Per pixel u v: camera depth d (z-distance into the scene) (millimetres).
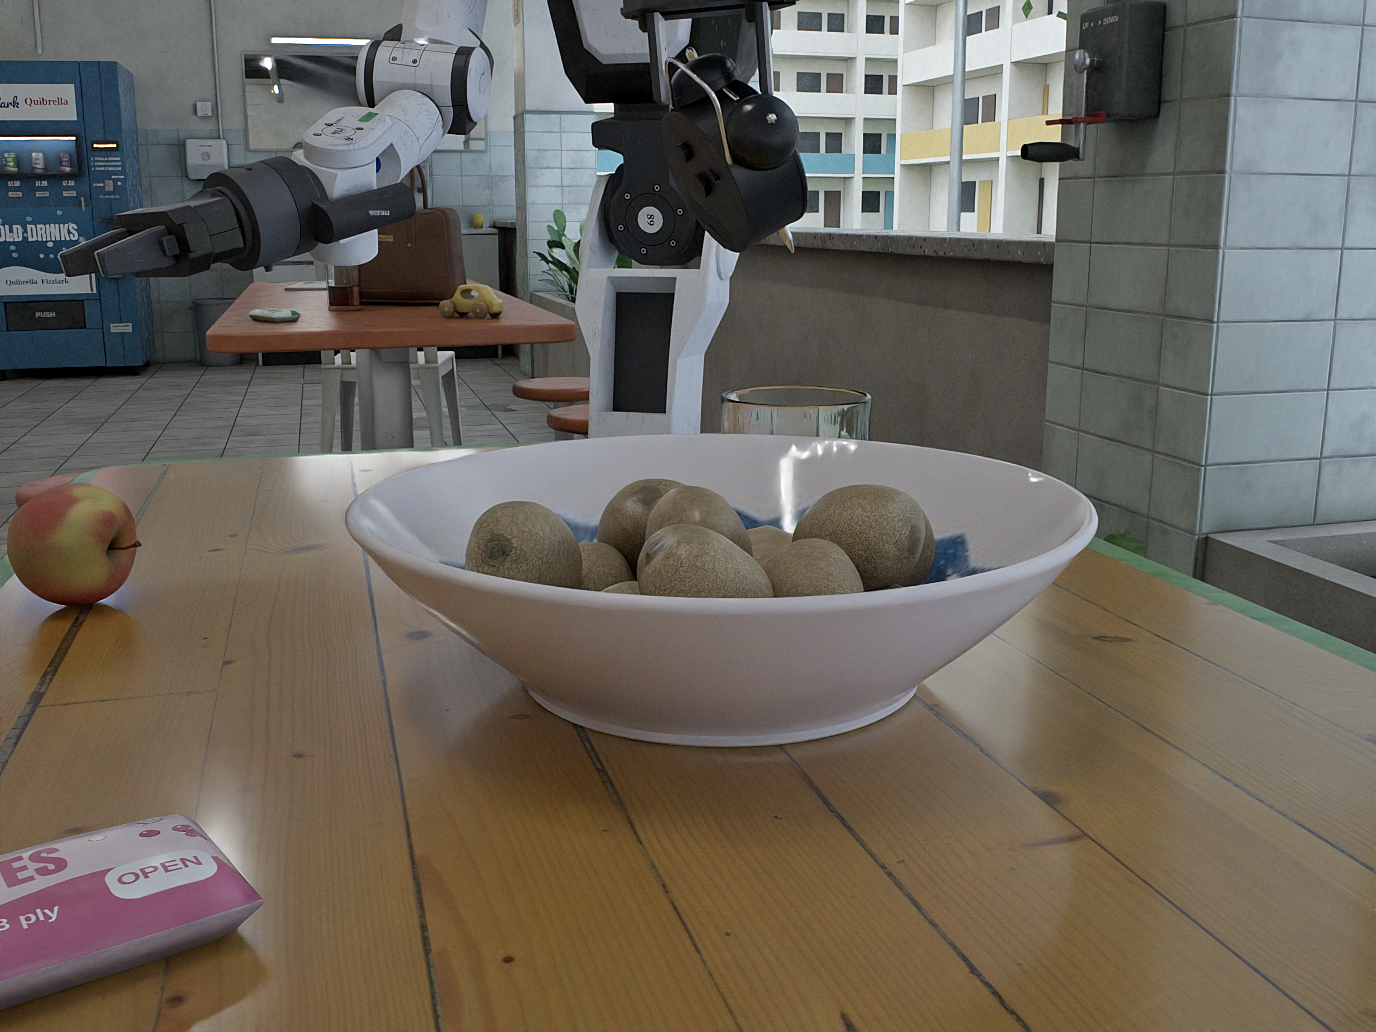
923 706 509
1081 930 348
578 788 437
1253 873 378
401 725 491
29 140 7273
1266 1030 304
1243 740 474
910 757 461
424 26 1386
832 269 3294
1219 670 547
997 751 466
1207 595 667
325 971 330
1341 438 1852
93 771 449
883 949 340
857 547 477
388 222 1172
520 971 331
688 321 1432
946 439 2747
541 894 369
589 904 363
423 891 370
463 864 386
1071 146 1853
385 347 2244
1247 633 596
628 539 526
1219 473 1806
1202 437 1787
